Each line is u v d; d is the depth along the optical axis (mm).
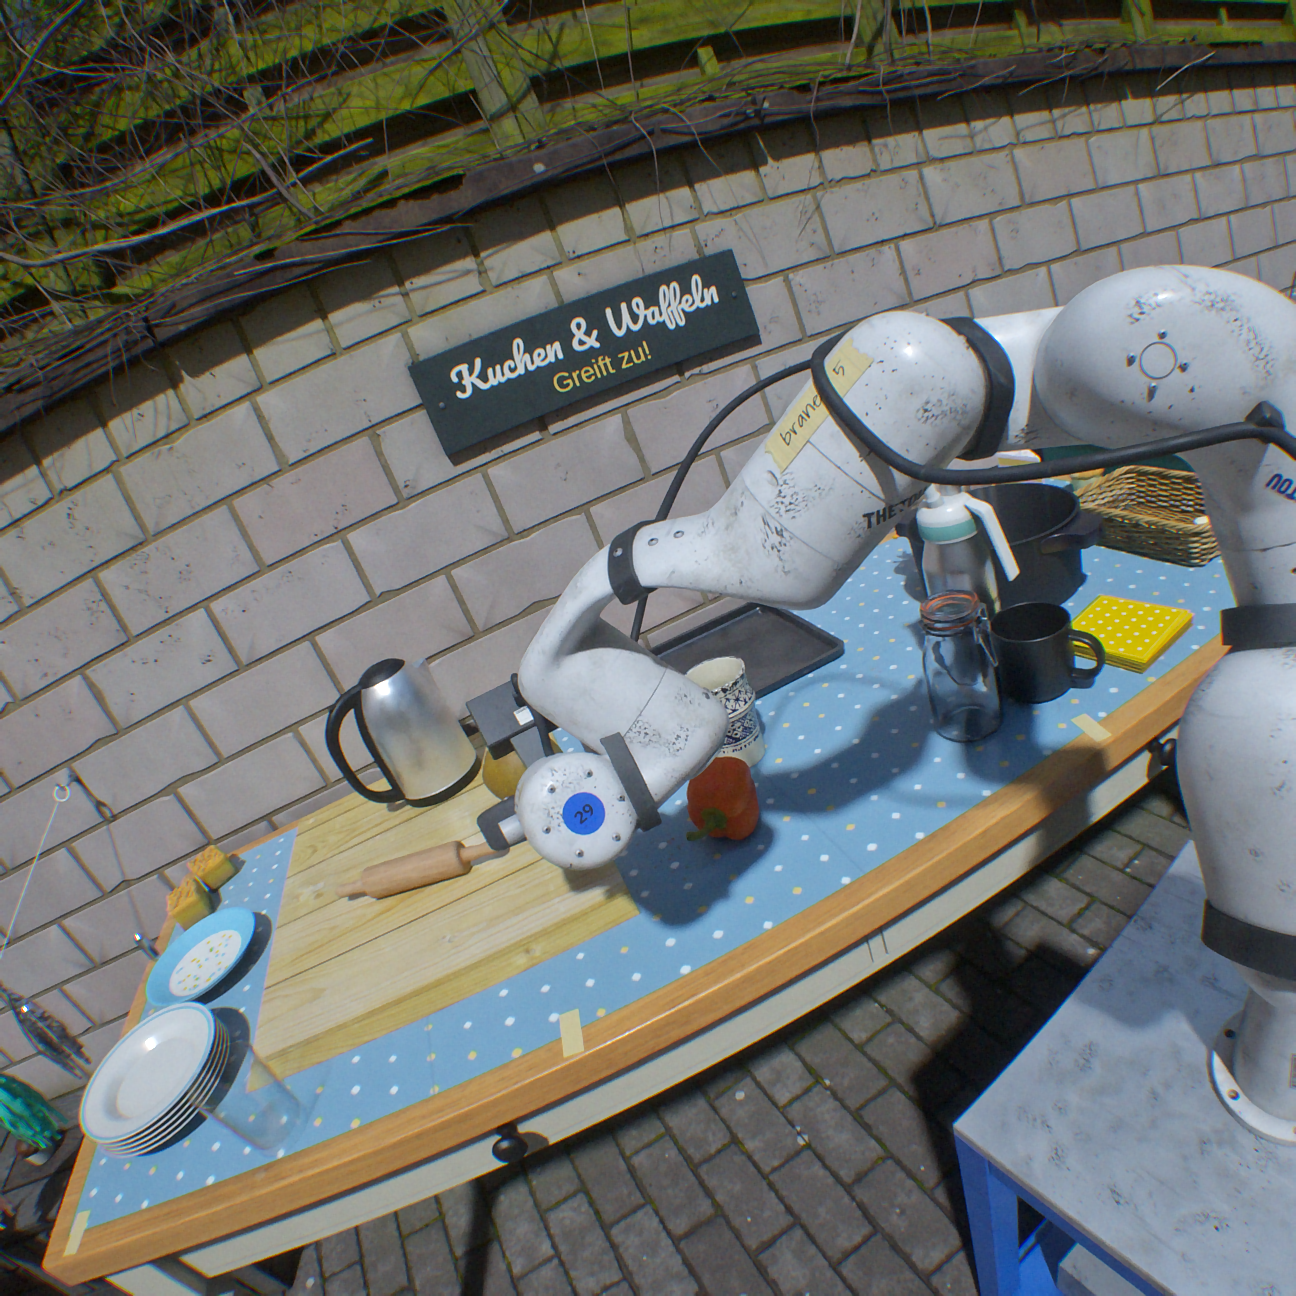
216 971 813
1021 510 1048
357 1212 603
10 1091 862
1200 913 575
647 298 1096
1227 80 1320
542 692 452
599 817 437
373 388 1025
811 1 1091
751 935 627
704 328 1139
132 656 1019
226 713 1096
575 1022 603
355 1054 641
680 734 454
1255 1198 361
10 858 1031
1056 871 1415
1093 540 837
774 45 1129
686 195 1072
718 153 1063
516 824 532
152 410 926
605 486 1186
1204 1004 501
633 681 453
